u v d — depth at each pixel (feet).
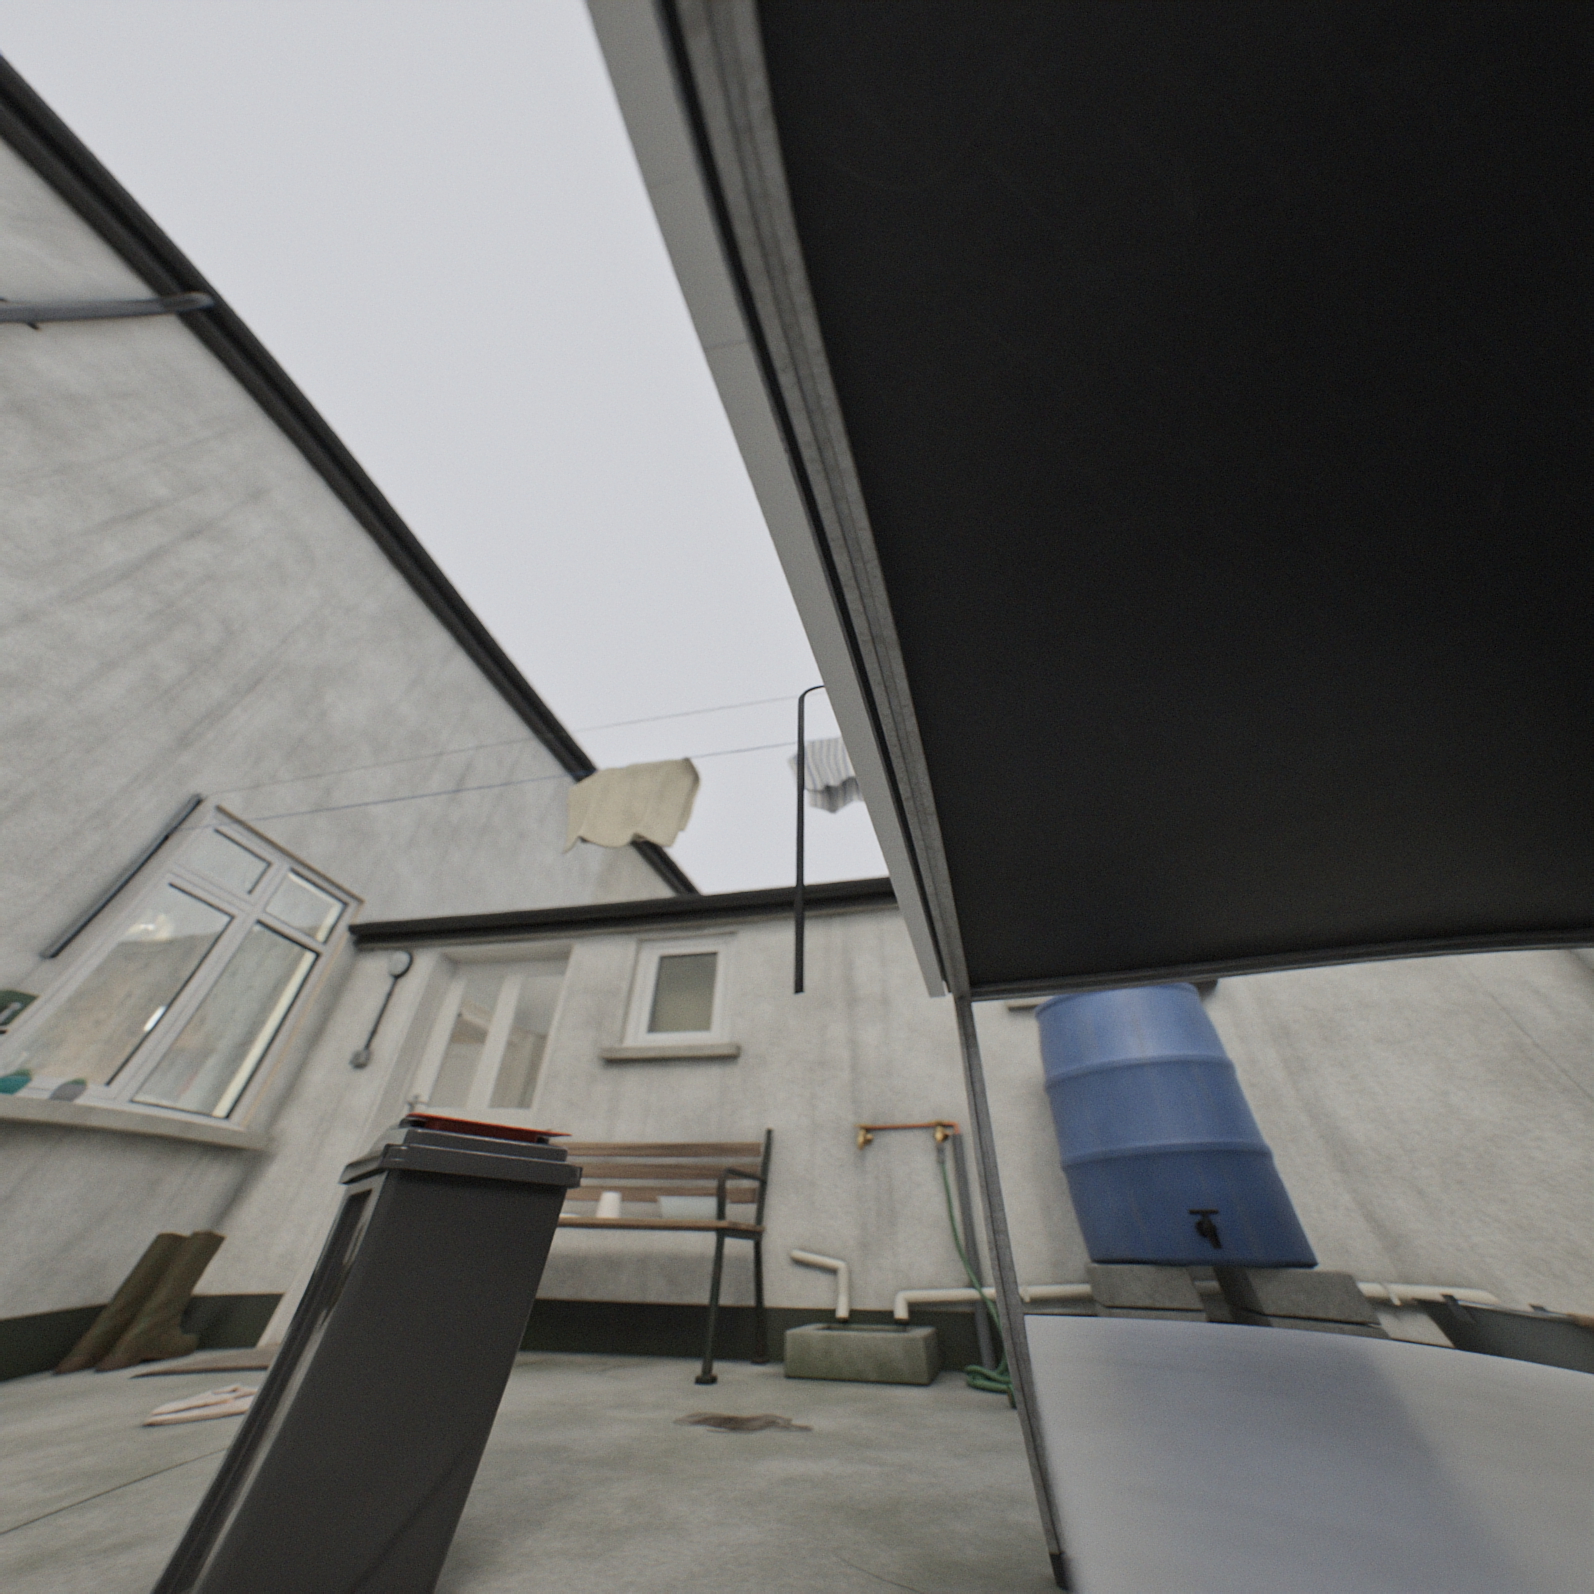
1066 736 2.501
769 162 1.125
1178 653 2.166
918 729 2.348
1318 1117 7.301
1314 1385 1.546
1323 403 1.512
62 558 9.188
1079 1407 1.135
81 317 10.052
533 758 20.646
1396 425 1.549
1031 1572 2.604
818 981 10.306
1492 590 1.920
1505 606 1.965
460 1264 2.765
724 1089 9.291
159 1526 3.229
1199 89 1.138
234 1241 9.020
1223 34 1.102
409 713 15.765
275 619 12.461
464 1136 3.109
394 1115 10.414
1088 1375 1.444
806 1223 7.713
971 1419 4.549
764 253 1.242
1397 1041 7.683
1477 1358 2.590
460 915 12.225
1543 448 1.594
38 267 10.015
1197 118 1.160
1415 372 1.460
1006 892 3.426
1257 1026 8.228
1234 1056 8.028
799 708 2.448
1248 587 1.945
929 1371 5.736
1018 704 2.375
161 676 10.176
